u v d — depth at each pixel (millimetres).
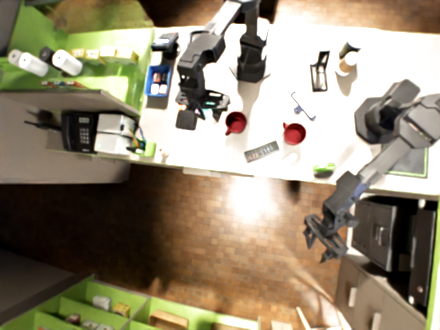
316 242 1729
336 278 1672
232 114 916
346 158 867
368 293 1211
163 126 1032
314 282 1701
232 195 1895
